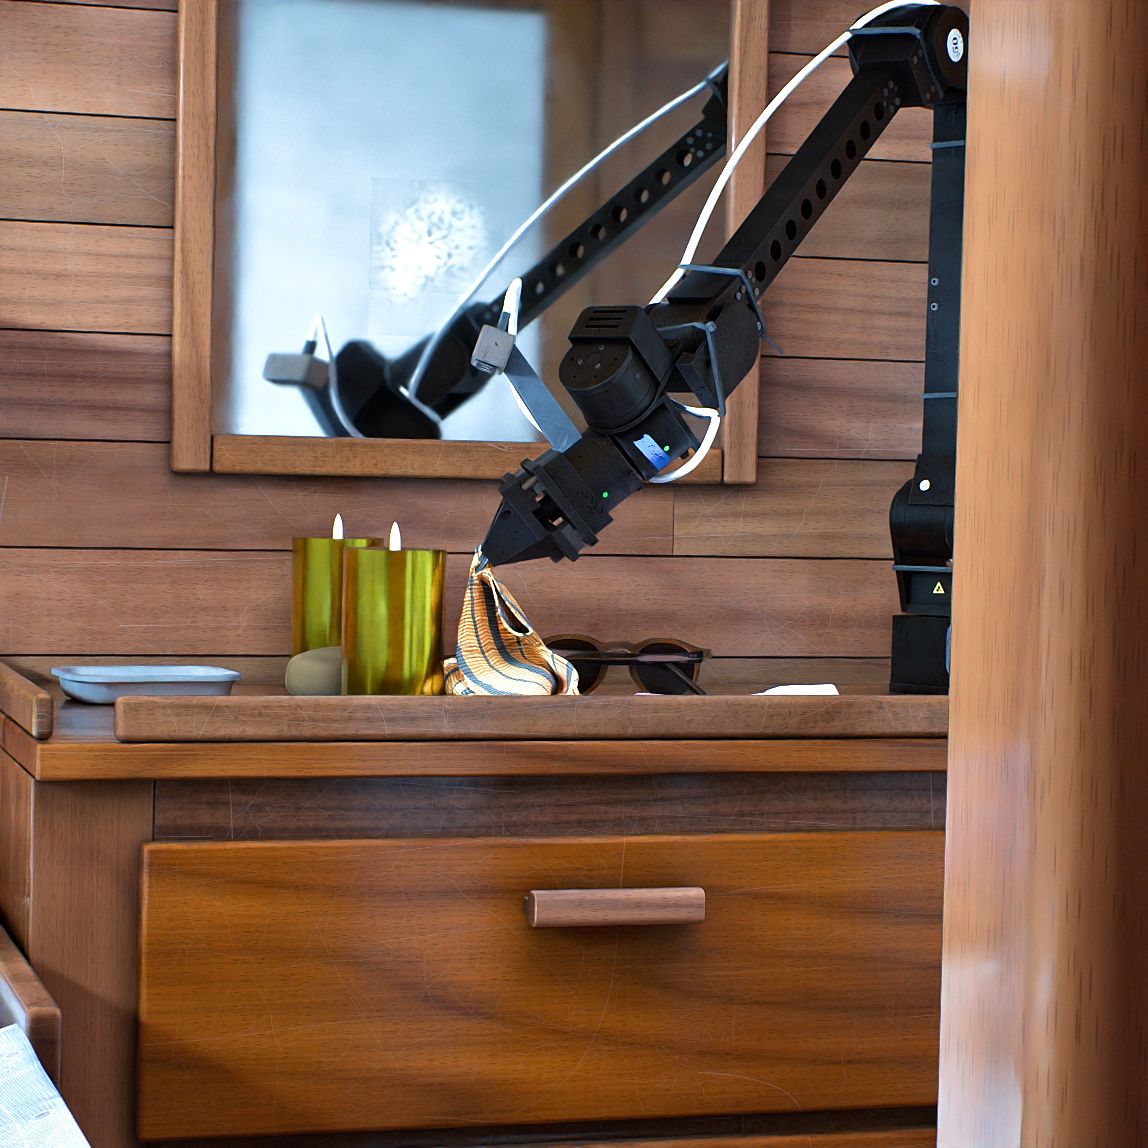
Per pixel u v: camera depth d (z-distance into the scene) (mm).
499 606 2113
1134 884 395
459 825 2030
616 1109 2052
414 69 2467
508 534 2117
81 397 2409
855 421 2611
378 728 1987
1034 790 402
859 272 2606
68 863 1952
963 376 424
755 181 2550
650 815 2071
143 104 2413
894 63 2363
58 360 2402
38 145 2390
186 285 2409
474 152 2486
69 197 2399
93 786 1955
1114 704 394
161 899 1951
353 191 2457
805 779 2105
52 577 2409
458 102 2479
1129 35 391
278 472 2440
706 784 2082
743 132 2545
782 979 2084
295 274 2445
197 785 1975
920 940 2114
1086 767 395
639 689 2491
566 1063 2040
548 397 2125
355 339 2463
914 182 2617
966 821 422
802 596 2604
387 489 2488
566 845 2032
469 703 2005
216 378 2430
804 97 2582
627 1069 2053
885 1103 2112
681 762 2052
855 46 2413
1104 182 392
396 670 2098
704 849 2062
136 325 2420
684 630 2573
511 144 2495
